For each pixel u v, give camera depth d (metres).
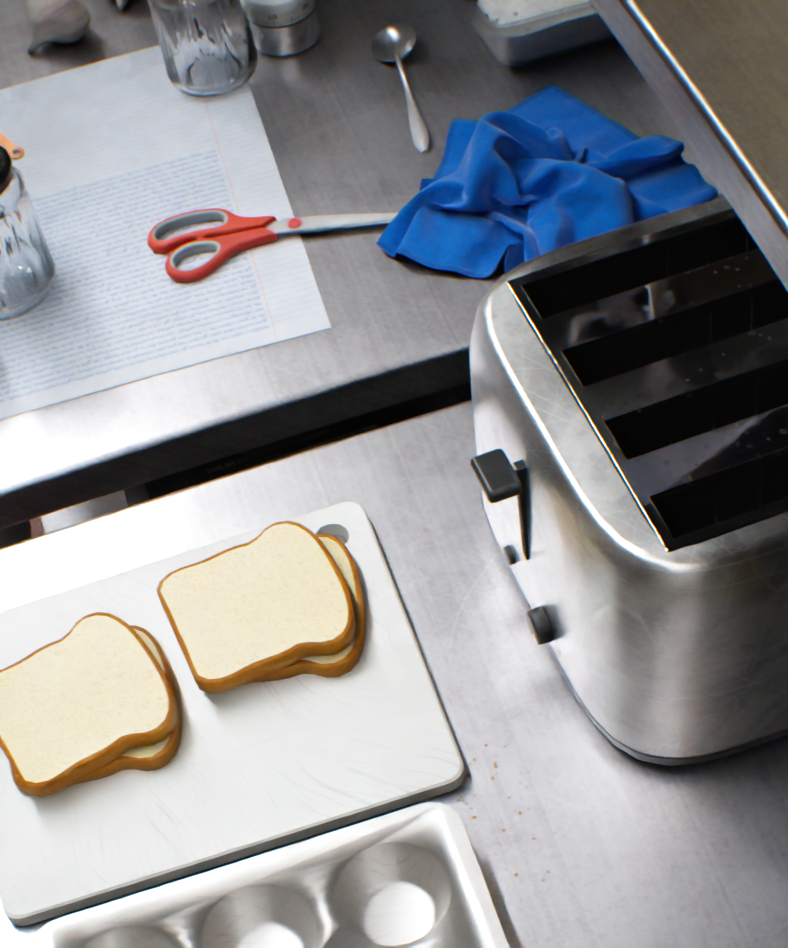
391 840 1.126
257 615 1.222
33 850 1.185
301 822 1.165
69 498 1.397
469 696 1.209
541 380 1.091
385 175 1.490
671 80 0.760
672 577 1.011
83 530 1.337
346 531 1.285
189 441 1.382
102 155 1.562
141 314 1.445
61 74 1.638
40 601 1.292
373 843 1.127
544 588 1.156
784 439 1.039
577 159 1.433
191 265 1.467
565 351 1.102
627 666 1.081
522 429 1.090
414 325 1.393
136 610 1.274
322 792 1.174
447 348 1.377
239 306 1.432
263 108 1.563
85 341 1.439
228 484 1.337
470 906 1.094
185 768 1.199
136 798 1.193
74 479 1.382
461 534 1.280
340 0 1.634
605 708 1.139
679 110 0.765
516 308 1.126
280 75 1.585
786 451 1.038
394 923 1.130
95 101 1.606
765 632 1.050
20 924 1.169
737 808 1.135
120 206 1.520
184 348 1.417
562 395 1.082
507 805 1.162
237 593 1.234
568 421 1.071
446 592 1.256
